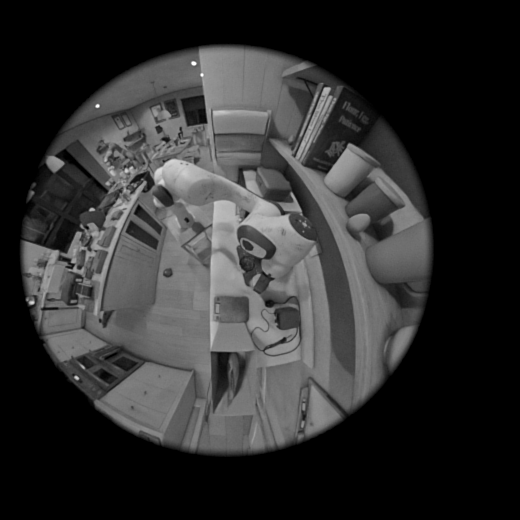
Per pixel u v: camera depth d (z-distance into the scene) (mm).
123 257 904
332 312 310
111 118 1242
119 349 932
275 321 491
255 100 254
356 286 126
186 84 1196
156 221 1528
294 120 309
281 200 494
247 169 631
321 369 261
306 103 215
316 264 444
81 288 504
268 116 291
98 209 957
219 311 532
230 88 210
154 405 378
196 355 1083
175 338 1174
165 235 1822
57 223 945
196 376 948
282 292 573
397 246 72
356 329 105
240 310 531
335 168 176
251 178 583
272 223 181
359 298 115
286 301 546
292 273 613
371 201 114
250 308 549
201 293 1430
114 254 788
